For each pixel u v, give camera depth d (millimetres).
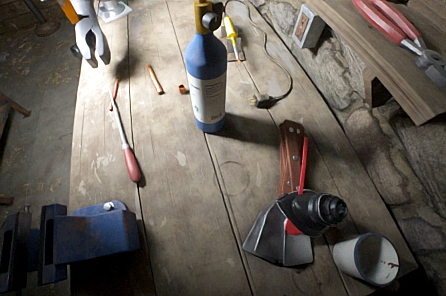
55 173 1394
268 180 436
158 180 442
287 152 412
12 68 2028
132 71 606
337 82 481
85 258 289
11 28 2390
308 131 490
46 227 274
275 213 376
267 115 514
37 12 2138
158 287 341
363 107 429
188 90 559
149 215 406
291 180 388
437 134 281
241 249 372
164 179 443
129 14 781
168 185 436
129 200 421
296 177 392
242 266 357
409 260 341
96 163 463
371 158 422
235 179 440
